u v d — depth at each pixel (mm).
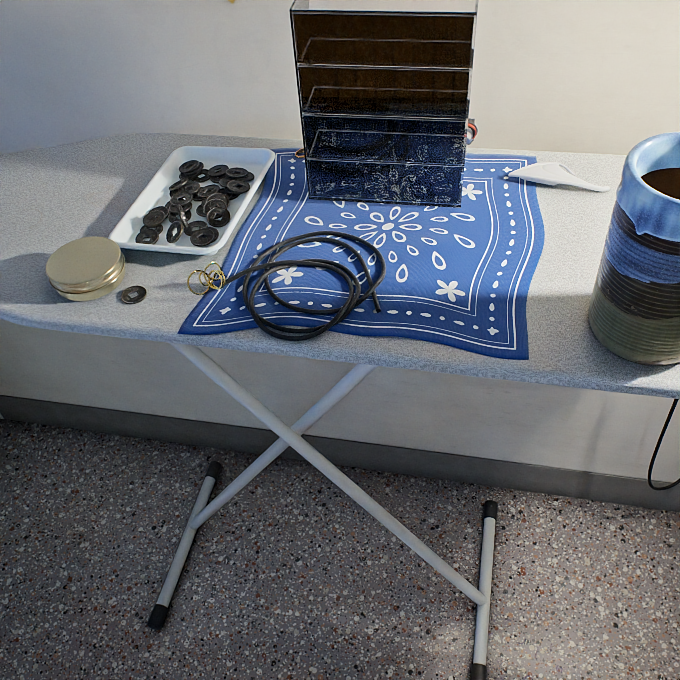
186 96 1026
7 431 1783
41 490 1656
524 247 779
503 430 1433
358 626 1388
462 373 679
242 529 1550
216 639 1391
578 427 1378
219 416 1607
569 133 947
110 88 1042
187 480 1646
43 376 1637
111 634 1412
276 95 995
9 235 863
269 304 746
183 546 1505
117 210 883
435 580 1441
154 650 1385
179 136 994
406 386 1396
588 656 1321
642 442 1371
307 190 883
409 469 1597
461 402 1396
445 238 798
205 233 817
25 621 1443
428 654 1343
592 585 1411
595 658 1317
